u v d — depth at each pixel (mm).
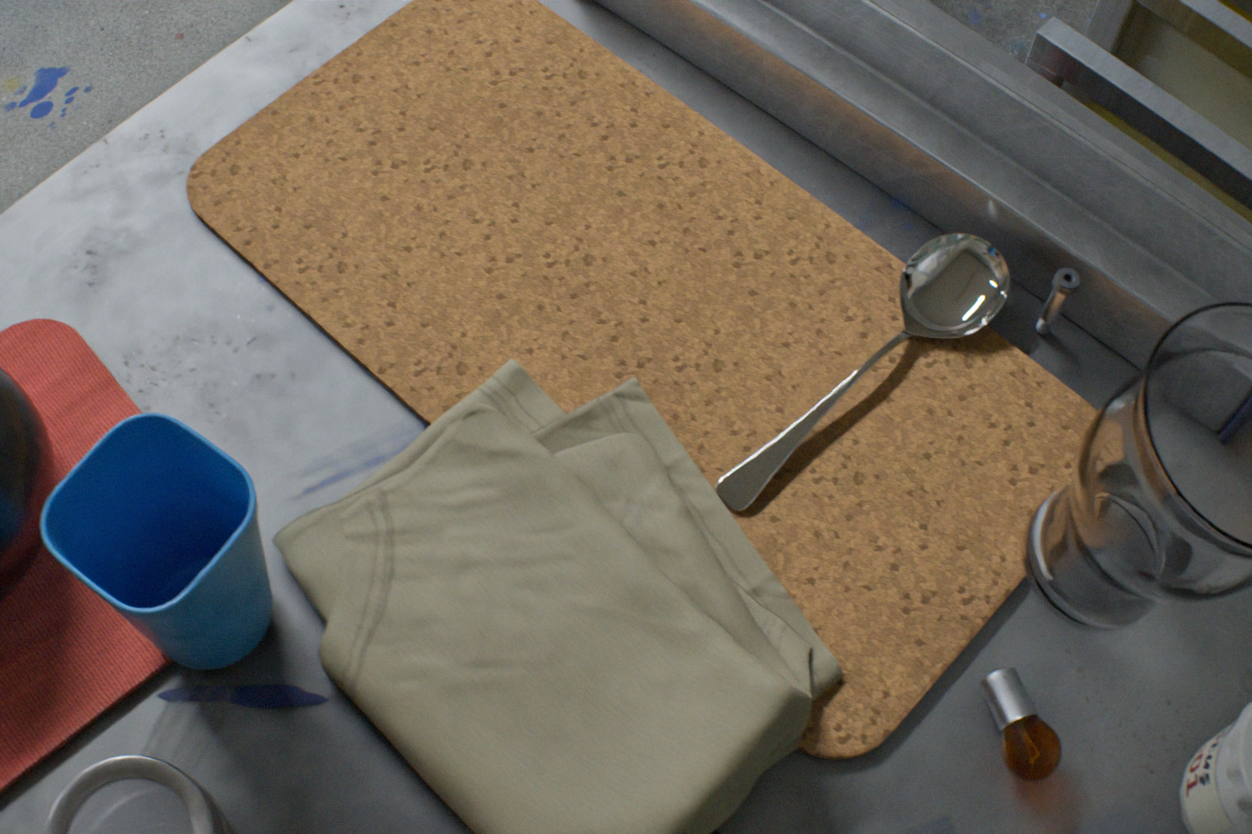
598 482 579
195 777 534
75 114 1827
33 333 619
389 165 666
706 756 511
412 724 529
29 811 524
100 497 497
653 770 514
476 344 622
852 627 565
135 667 548
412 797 533
